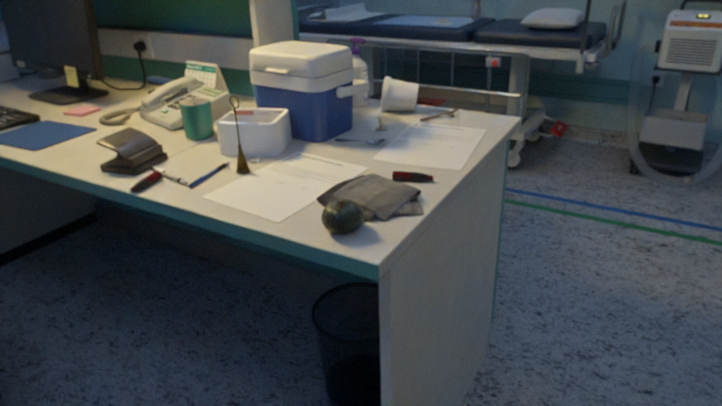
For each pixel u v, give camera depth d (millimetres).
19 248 2247
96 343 1747
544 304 1880
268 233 905
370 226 917
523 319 1807
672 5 2877
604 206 2566
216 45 1693
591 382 1541
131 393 1544
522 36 2666
